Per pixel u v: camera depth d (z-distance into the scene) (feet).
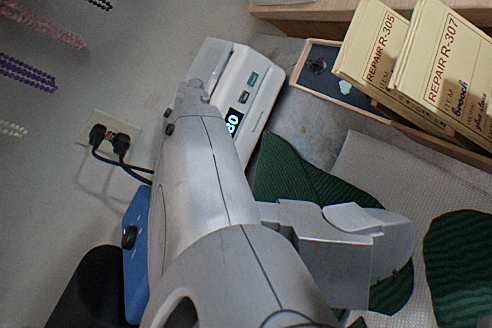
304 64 1.335
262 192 1.062
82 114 1.497
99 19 1.547
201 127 0.394
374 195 0.795
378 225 0.351
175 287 0.206
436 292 0.582
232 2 1.945
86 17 1.517
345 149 0.942
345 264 0.309
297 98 1.268
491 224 0.576
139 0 1.650
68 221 1.455
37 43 1.411
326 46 1.279
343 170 0.908
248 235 0.234
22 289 1.358
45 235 1.407
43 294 1.397
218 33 1.888
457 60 0.553
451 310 0.553
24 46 1.385
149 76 1.667
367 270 0.311
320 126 1.080
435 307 0.574
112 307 1.016
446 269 0.593
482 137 0.539
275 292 0.185
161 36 1.706
